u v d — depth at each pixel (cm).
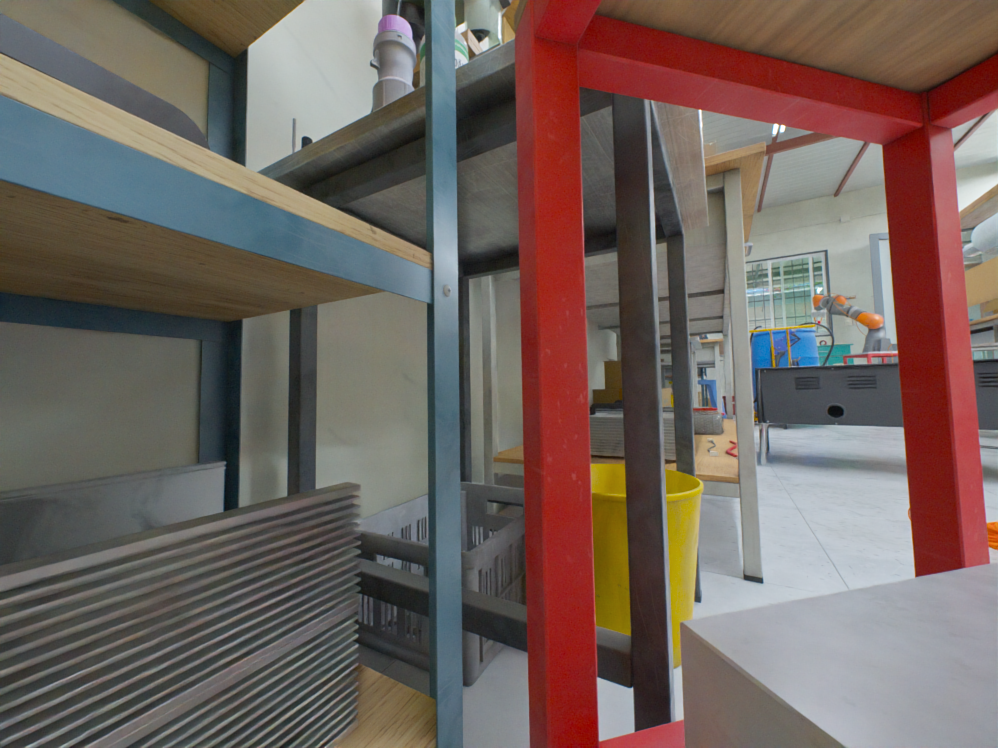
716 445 122.1
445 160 36.1
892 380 161.7
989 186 466.8
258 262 31.5
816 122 34.7
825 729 14.8
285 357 65.0
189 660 23.7
